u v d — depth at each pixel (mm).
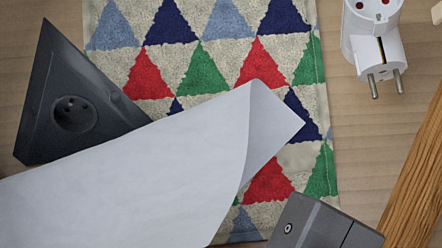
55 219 639
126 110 700
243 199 709
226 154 636
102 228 615
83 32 749
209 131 660
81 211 636
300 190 711
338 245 404
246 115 662
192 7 755
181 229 562
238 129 653
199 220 567
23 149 714
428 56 746
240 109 669
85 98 687
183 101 732
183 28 749
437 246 703
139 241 570
